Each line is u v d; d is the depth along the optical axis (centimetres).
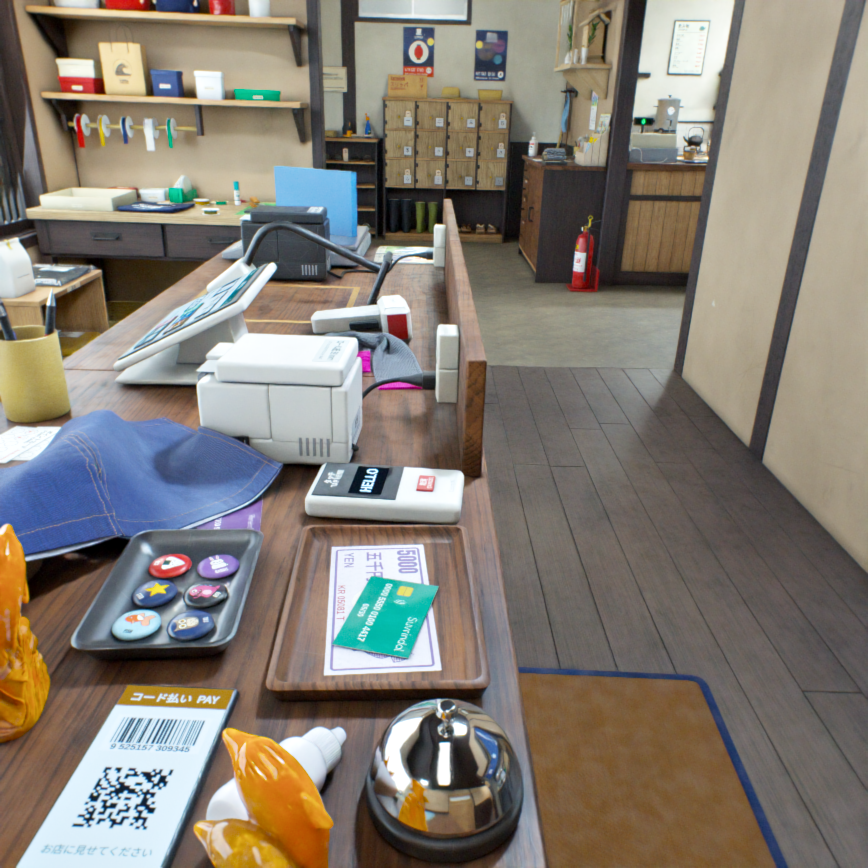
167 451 80.7
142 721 45.3
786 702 175.5
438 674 49.9
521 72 735.2
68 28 327.9
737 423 319.3
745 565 227.7
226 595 57.0
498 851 39.0
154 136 331.8
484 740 39.7
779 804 149.9
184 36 329.0
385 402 97.1
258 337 82.7
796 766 158.7
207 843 30.6
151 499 69.8
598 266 582.6
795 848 141.3
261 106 318.0
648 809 147.2
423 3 716.1
